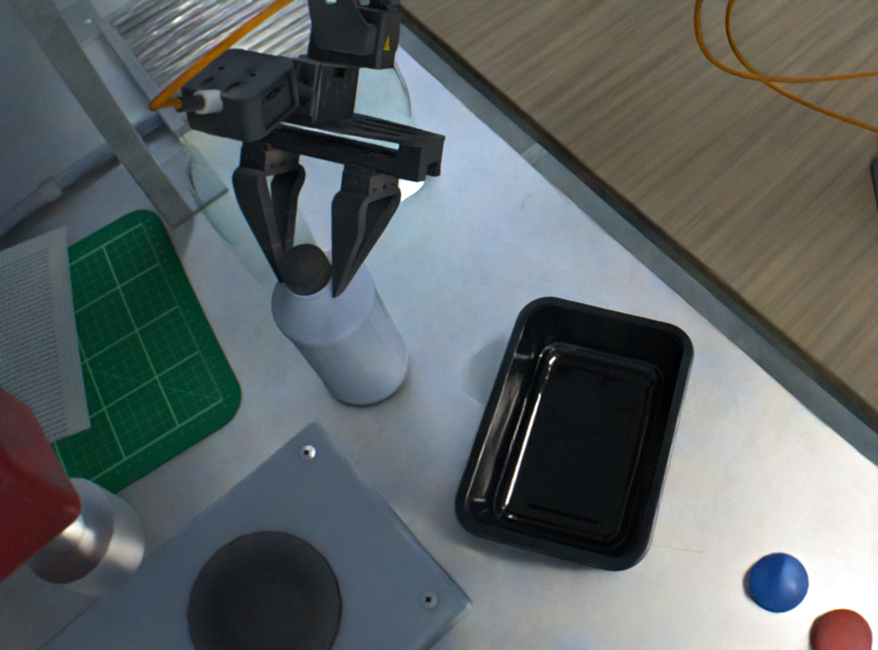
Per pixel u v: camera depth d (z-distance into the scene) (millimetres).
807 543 599
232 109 387
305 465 570
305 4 838
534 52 857
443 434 623
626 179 778
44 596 514
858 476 630
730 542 595
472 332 673
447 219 730
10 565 248
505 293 695
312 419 619
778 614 568
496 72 839
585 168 789
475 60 846
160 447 589
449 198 742
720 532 599
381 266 699
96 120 572
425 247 713
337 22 464
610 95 833
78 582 298
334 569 532
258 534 533
